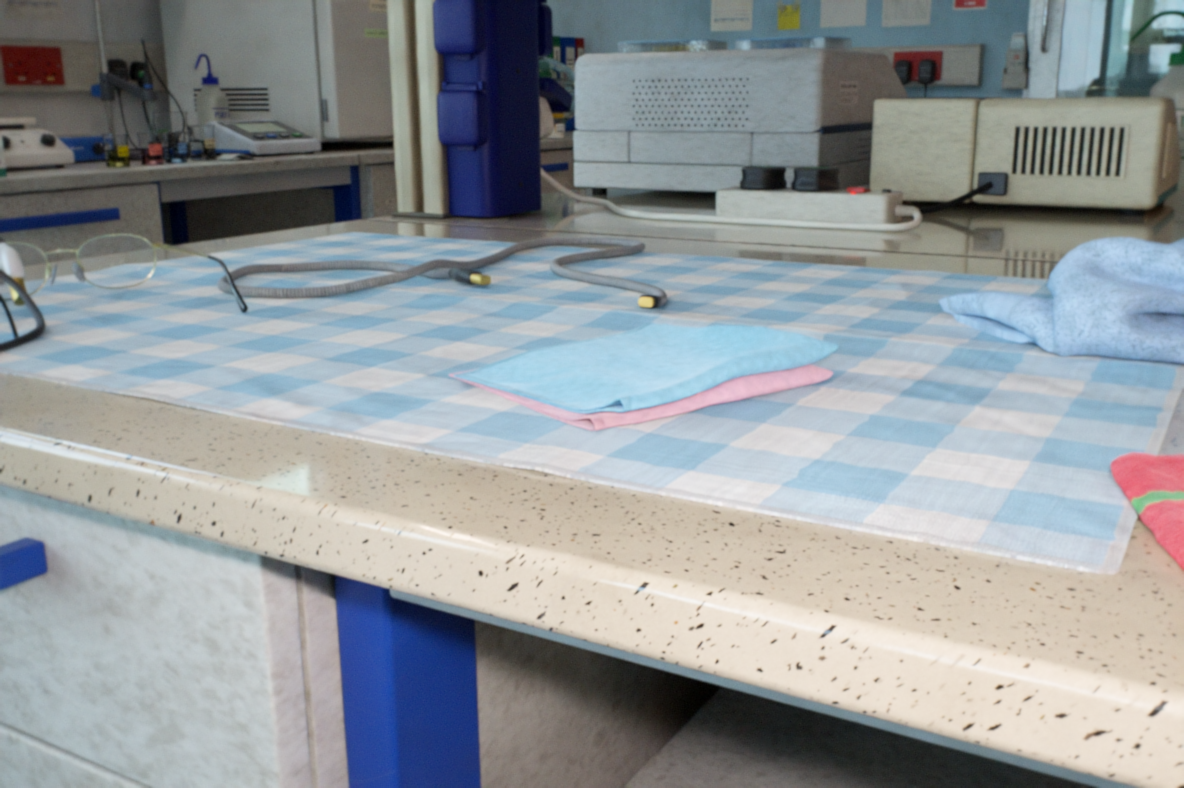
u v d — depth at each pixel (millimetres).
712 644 305
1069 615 287
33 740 573
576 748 694
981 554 326
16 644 558
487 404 483
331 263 856
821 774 661
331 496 378
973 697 271
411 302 721
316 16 2654
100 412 481
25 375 542
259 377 533
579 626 326
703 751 685
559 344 598
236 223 2973
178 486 404
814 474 391
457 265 828
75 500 438
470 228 1133
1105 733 257
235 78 2807
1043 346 559
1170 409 467
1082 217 1184
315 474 400
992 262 879
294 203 2854
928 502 364
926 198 1282
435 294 734
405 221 1206
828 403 480
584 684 692
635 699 755
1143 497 348
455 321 660
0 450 456
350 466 408
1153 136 1154
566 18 4143
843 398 488
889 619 286
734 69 1352
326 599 487
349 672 492
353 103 2717
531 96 1240
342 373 539
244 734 482
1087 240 1003
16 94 2693
